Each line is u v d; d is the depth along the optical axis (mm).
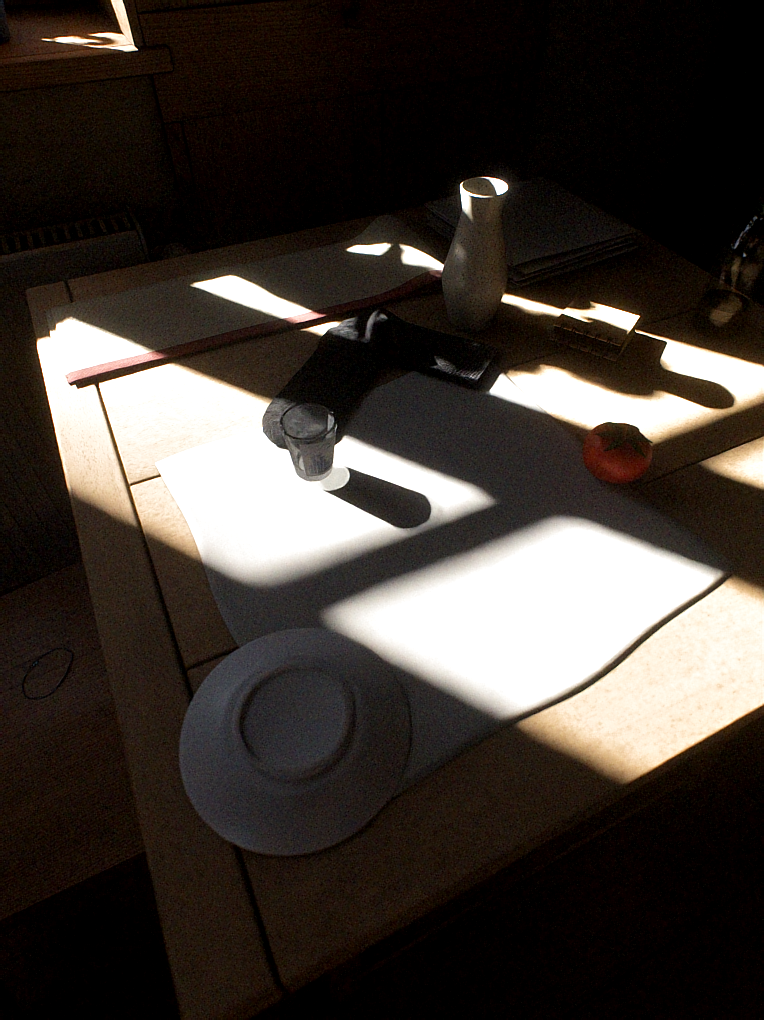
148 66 832
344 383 650
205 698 424
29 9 962
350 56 938
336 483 567
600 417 630
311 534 527
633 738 415
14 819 659
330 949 338
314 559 510
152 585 493
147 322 727
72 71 801
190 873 362
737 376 676
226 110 914
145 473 574
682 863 1047
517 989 935
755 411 637
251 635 463
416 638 463
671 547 520
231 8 837
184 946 339
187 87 874
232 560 509
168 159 942
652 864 1046
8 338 900
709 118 1307
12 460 1032
